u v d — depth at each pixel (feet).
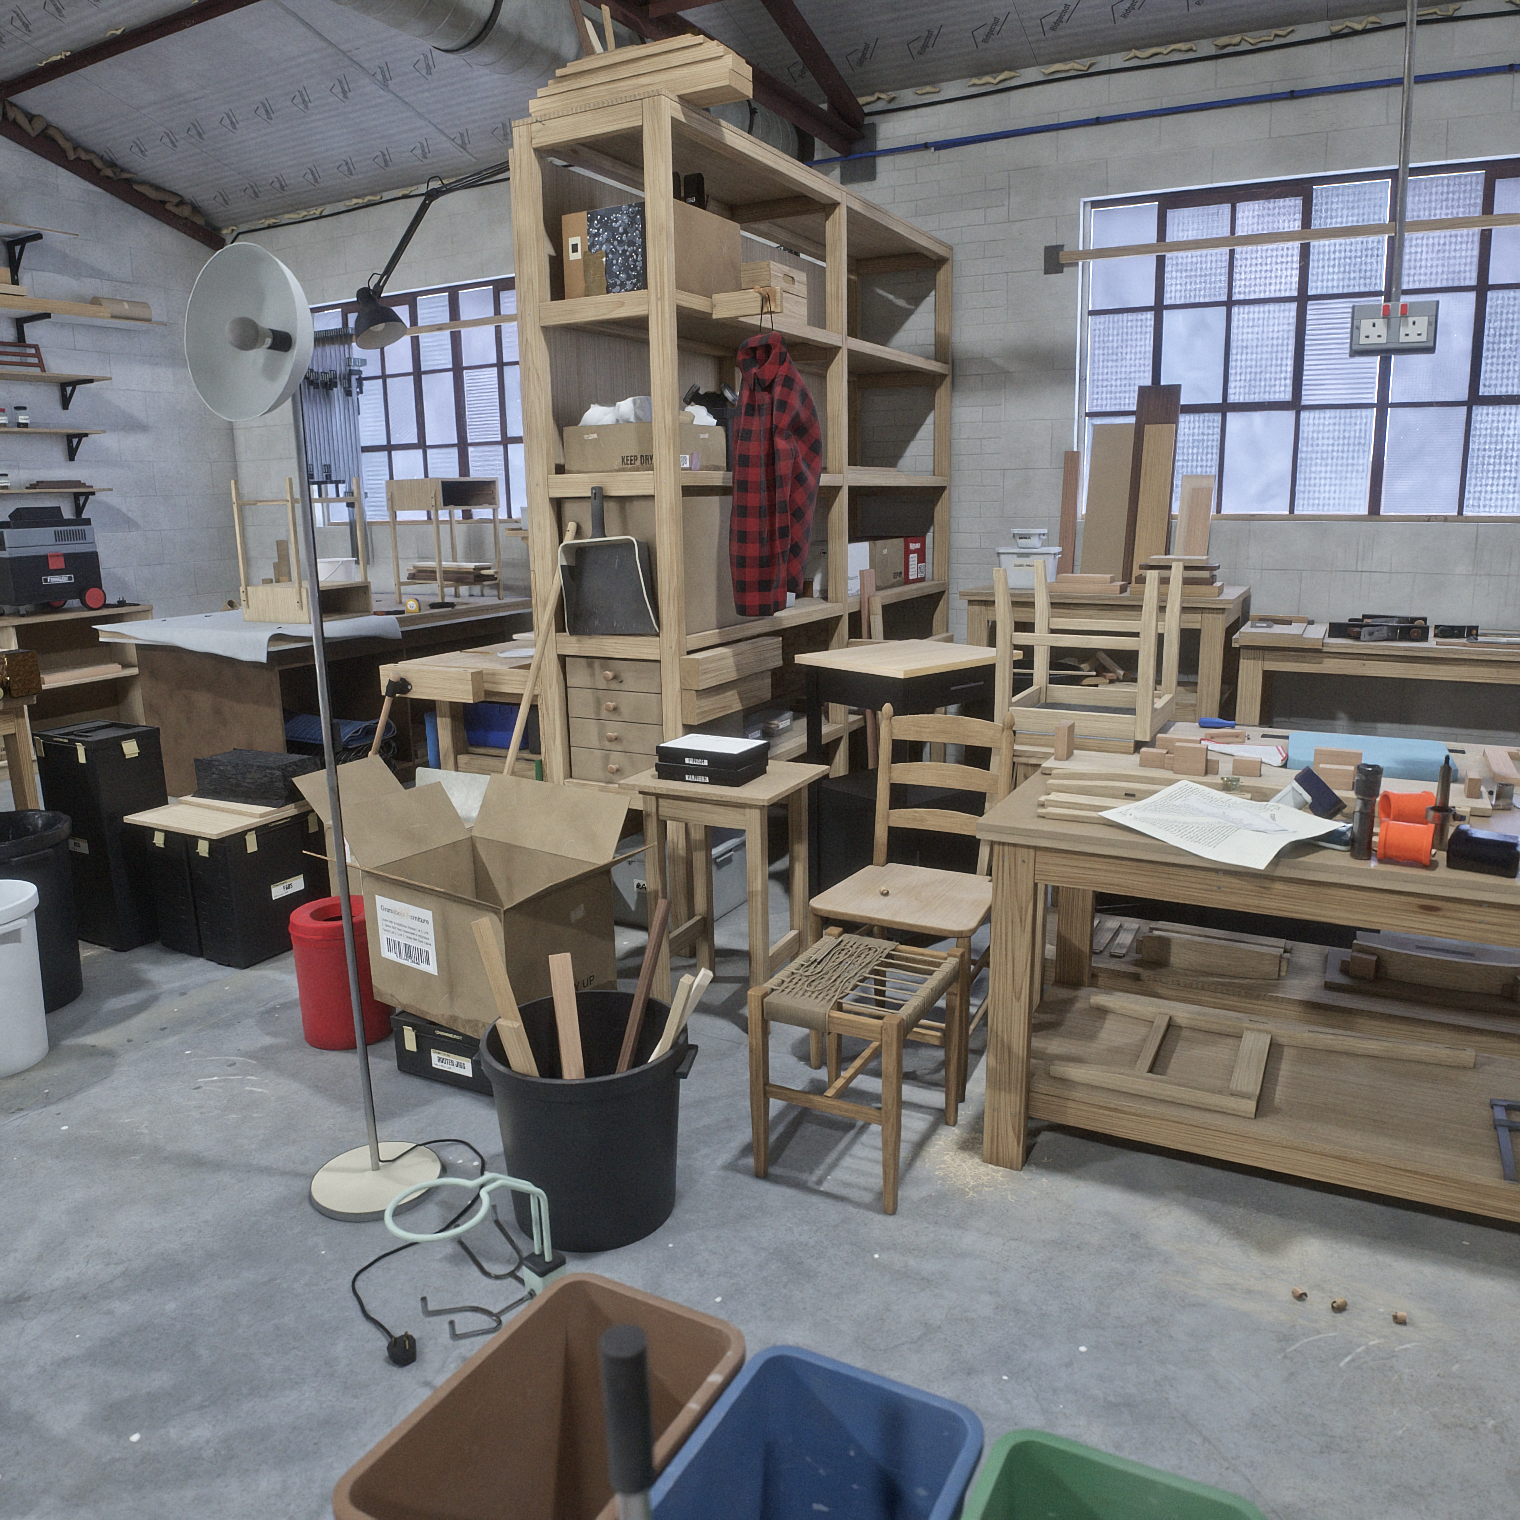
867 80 17.238
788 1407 4.022
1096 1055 8.540
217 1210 7.846
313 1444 5.821
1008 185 16.931
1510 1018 8.899
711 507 11.896
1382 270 15.157
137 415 23.785
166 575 24.769
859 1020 7.543
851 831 12.302
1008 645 9.919
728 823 10.049
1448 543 15.197
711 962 11.562
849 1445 3.930
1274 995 9.473
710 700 11.759
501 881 10.611
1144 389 16.728
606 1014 8.301
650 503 11.462
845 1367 3.916
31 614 21.427
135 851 12.518
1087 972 9.726
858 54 16.648
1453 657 13.345
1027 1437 3.587
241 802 12.438
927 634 19.022
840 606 14.819
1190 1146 7.686
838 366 14.267
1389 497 15.699
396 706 20.088
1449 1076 8.046
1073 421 17.214
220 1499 5.462
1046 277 16.958
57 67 18.980
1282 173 15.203
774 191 13.797
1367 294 15.249
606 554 11.714
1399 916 6.663
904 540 17.637
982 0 15.160
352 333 23.366
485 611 20.946
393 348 23.573
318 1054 10.139
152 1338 6.582
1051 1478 3.572
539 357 11.536
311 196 22.944
